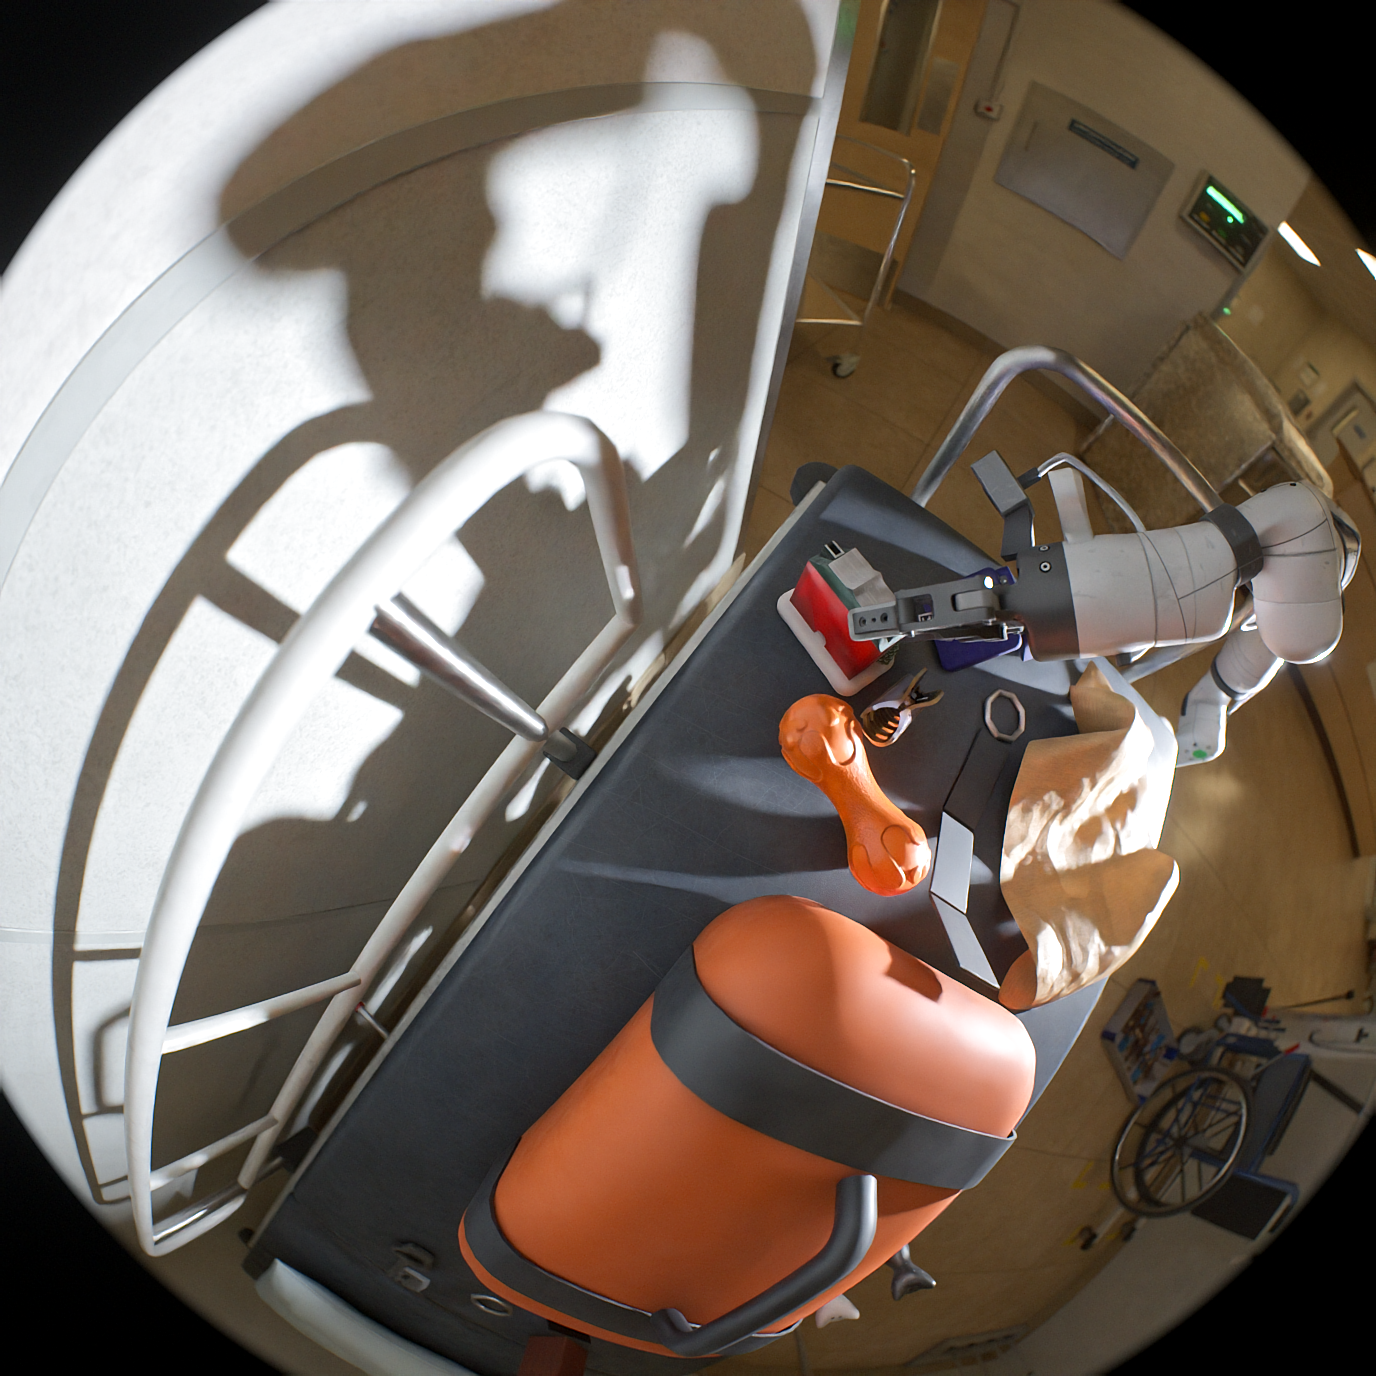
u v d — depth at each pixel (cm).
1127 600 17.6
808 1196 13.9
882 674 38.9
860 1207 11.5
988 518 126.4
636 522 51.8
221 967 21.4
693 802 35.1
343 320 12.2
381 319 13.8
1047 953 27.0
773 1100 16.2
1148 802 35.1
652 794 35.2
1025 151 59.7
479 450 13.6
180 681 13.8
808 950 21.2
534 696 56.6
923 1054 17.4
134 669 10.7
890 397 141.9
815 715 31.6
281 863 26.8
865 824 30.3
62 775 6.7
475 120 7.9
